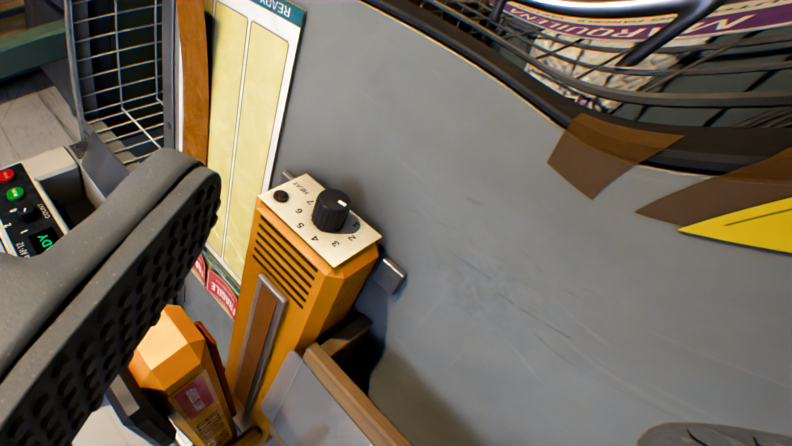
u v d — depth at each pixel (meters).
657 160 0.157
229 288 0.543
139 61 0.887
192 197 0.065
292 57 0.299
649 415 0.200
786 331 0.165
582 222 0.183
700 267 0.164
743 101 0.315
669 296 0.172
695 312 0.172
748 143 0.158
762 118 0.587
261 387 0.442
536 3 0.399
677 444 0.072
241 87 0.359
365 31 0.247
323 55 0.280
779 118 0.495
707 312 0.170
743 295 0.164
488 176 0.222
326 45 0.275
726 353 0.174
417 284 0.296
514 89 0.189
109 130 0.754
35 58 0.755
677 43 0.585
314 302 0.299
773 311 0.164
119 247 0.055
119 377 0.254
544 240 0.206
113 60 0.847
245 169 0.405
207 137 0.435
